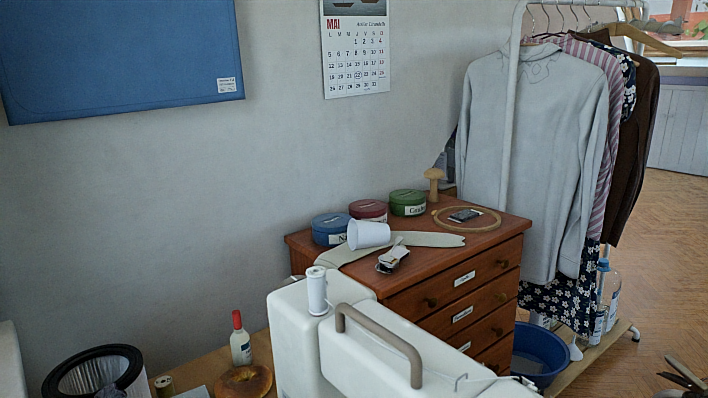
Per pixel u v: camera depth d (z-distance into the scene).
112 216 0.972
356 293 0.605
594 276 1.528
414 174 1.540
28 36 0.764
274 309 0.600
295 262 1.257
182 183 1.050
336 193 1.346
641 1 1.681
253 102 1.111
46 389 0.675
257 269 1.236
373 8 1.263
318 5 1.159
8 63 0.755
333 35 1.203
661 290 2.492
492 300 1.272
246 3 1.042
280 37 1.115
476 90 1.489
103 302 1.003
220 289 1.179
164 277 1.077
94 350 0.762
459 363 0.468
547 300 1.690
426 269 1.038
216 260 1.152
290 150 1.210
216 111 1.059
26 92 0.780
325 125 1.262
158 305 1.084
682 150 4.440
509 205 1.517
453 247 1.141
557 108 1.302
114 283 1.008
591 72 1.202
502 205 1.434
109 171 0.947
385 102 1.380
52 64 0.794
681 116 4.380
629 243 3.057
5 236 0.862
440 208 1.405
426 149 1.548
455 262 1.099
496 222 1.260
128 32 0.853
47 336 0.949
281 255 1.275
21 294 0.901
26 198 0.868
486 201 1.557
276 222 1.238
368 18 1.260
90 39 0.819
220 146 1.086
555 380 1.770
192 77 0.945
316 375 0.572
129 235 1.004
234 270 1.192
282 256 1.278
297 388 0.603
